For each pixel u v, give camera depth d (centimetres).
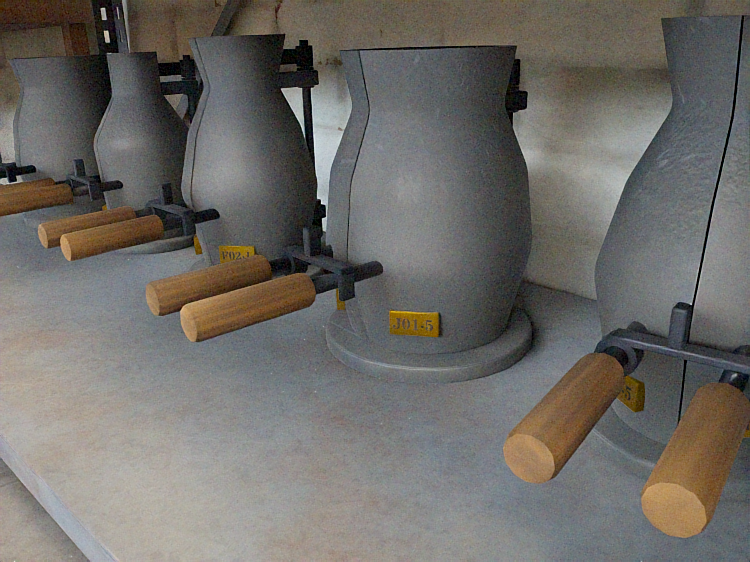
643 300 36.8
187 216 62.9
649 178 37.1
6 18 113.7
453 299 49.4
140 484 40.2
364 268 48.0
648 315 36.6
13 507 56.7
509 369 52.7
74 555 51.1
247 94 64.9
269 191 65.6
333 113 88.3
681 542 34.2
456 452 42.4
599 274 40.8
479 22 69.0
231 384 51.8
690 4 55.1
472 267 48.4
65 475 41.2
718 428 26.2
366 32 80.2
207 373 53.6
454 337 51.6
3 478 60.6
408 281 48.8
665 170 36.2
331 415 47.1
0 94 176.4
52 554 51.3
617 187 63.6
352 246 50.3
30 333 62.1
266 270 48.5
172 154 82.6
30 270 79.9
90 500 38.9
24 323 64.4
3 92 173.3
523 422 27.3
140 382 52.5
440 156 46.6
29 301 70.1
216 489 39.6
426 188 46.6
